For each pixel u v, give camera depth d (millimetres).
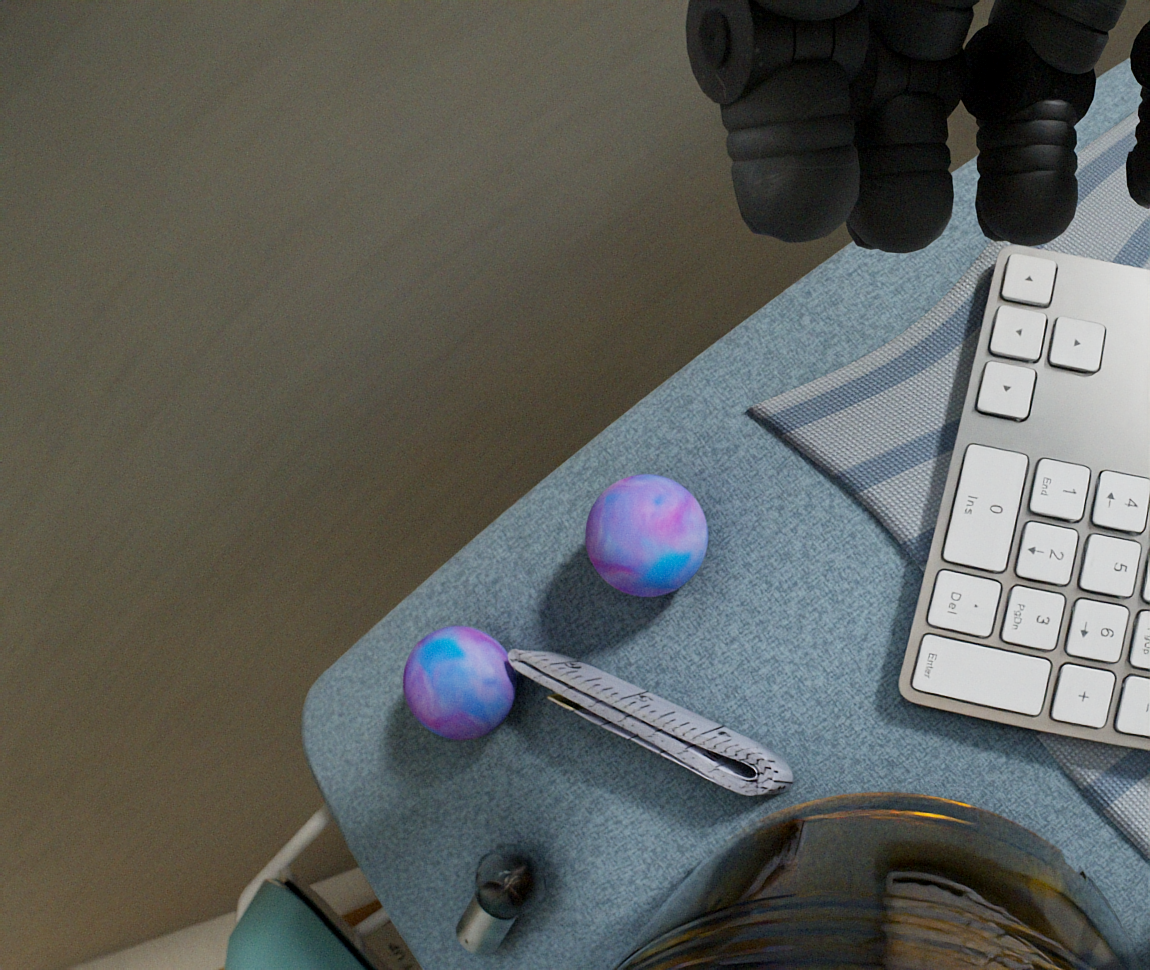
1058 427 207
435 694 164
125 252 105
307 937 165
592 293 254
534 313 239
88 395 115
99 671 166
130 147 92
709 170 247
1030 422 209
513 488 318
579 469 218
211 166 112
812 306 232
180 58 90
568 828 184
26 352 94
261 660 251
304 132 126
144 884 288
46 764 161
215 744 261
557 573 208
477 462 280
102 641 161
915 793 187
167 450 147
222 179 116
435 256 186
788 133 66
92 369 112
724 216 275
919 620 194
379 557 273
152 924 338
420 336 204
